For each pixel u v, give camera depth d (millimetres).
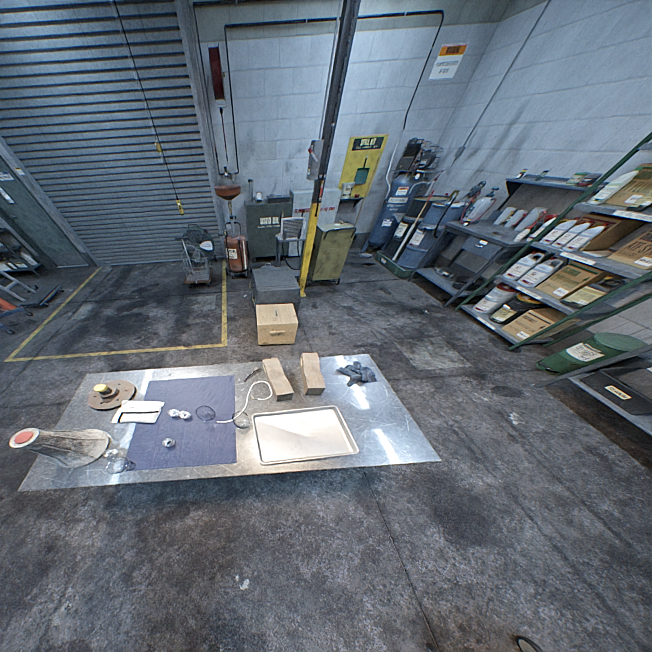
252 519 1368
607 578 1119
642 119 1616
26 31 2199
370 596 1116
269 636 1042
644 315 1708
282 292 2331
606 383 1566
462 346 2357
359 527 1314
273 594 1138
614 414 1734
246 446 856
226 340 2626
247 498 1450
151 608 1124
